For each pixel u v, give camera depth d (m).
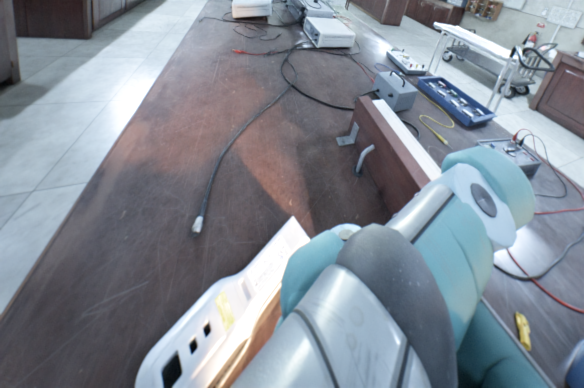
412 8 6.768
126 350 0.243
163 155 0.450
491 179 0.071
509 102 2.868
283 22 1.369
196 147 0.482
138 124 0.502
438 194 0.064
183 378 0.208
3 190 0.951
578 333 0.338
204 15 1.202
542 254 0.434
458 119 0.810
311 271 0.071
